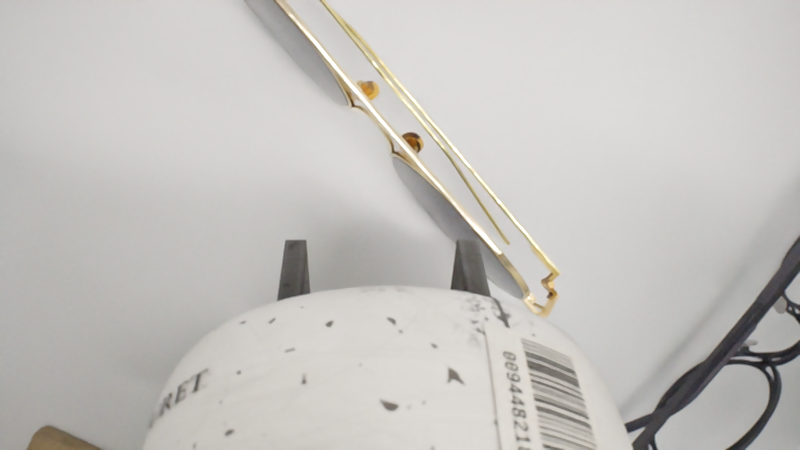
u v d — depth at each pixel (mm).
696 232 219
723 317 223
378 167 208
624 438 86
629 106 214
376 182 209
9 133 197
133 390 208
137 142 201
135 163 202
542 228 215
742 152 218
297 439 71
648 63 213
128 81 199
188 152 203
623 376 222
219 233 206
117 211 202
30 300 202
